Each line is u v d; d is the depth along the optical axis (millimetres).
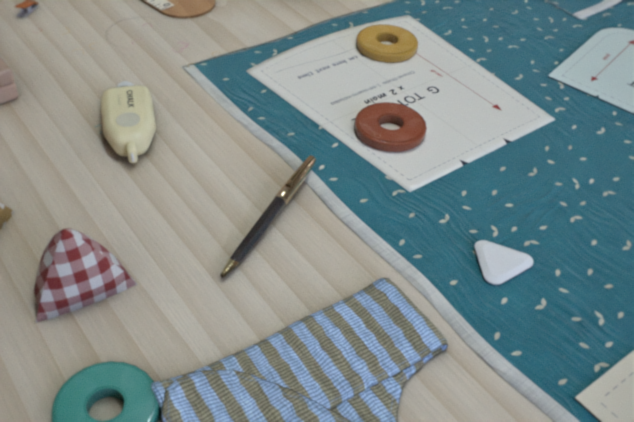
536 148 614
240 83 664
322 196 558
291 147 600
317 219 540
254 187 563
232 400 417
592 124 644
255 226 518
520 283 502
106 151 586
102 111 599
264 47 711
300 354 443
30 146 586
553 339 468
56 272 452
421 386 439
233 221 534
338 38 730
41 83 652
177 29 730
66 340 451
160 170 572
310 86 665
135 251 508
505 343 464
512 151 610
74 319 463
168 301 477
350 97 655
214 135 607
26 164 570
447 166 591
